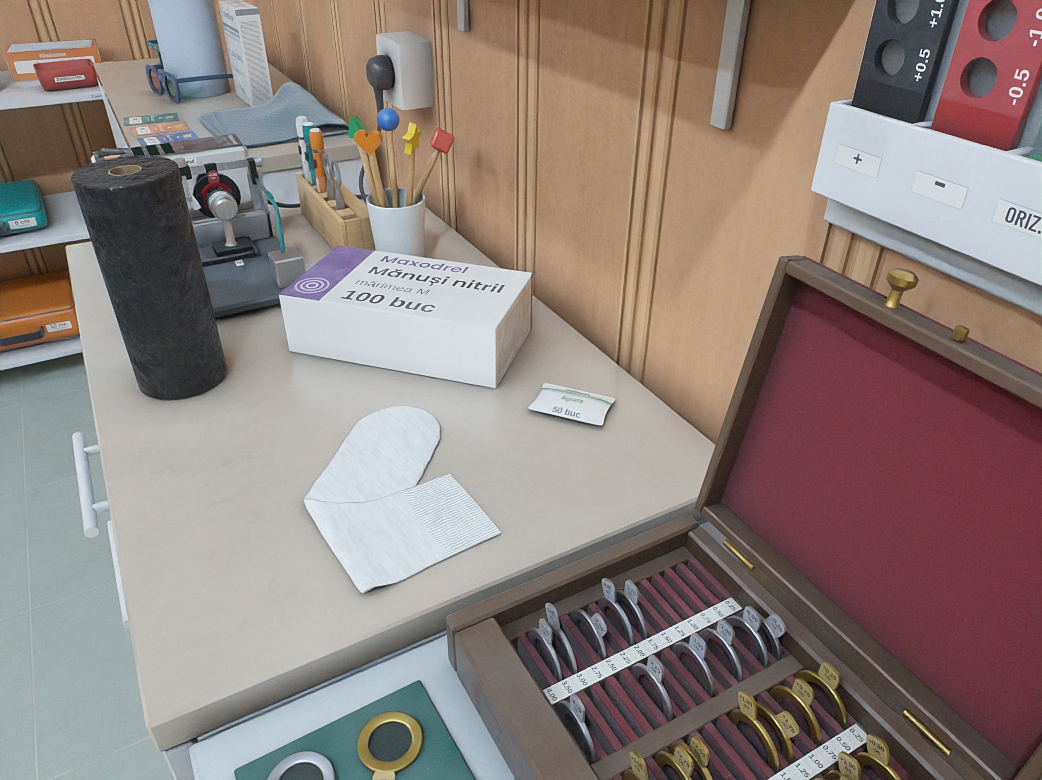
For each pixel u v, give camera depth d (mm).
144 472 626
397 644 515
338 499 598
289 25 1553
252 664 478
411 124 828
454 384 736
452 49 940
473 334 703
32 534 1701
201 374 709
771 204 556
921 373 416
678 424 686
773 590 556
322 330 753
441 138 884
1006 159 369
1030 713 388
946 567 417
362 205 962
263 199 949
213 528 575
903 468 432
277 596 522
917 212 417
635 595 485
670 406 736
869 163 434
